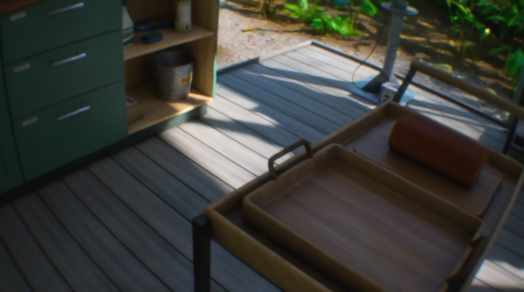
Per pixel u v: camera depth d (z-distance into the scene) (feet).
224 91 9.380
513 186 2.843
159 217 5.996
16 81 5.074
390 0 19.296
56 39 5.308
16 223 5.477
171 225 5.890
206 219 2.238
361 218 2.430
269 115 8.667
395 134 2.890
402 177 2.581
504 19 13.195
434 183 2.707
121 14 6.017
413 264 2.146
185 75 7.846
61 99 5.775
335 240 2.269
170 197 6.376
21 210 5.716
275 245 2.244
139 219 5.918
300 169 2.619
